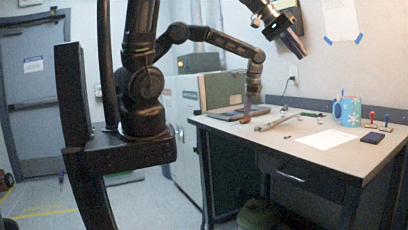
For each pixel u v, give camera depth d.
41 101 2.494
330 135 0.790
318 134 0.822
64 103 0.656
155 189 2.374
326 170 0.552
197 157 1.690
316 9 1.128
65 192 2.244
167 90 2.088
